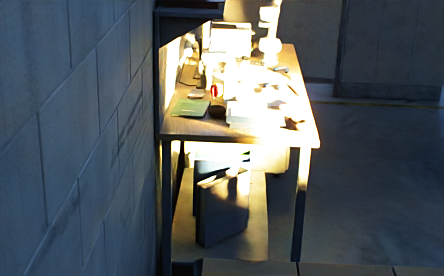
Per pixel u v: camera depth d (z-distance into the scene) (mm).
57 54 1183
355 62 5882
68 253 1325
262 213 3326
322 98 5959
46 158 1142
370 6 5684
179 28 2462
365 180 4367
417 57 5840
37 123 1082
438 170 4554
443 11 5674
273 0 3598
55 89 1193
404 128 5304
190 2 2488
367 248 3565
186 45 3614
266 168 3826
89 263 1526
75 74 1319
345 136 5100
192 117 2787
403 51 5825
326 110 5655
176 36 2475
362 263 3424
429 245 3614
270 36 3612
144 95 2306
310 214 3904
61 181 1248
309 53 5862
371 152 4818
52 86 1160
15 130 976
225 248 3004
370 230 3748
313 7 5703
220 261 1863
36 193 1093
